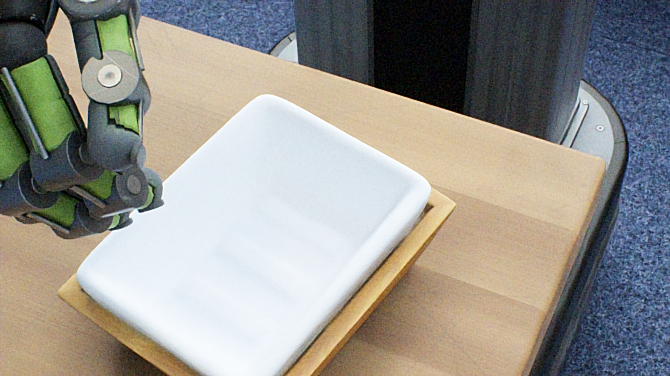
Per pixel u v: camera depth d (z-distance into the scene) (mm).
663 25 1600
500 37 1011
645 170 1452
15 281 490
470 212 504
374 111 540
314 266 462
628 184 1440
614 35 1592
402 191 455
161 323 419
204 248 468
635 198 1427
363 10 1060
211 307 450
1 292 487
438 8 1016
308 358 422
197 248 467
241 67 559
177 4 1657
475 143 526
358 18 1071
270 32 1617
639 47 1577
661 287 1350
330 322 432
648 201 1424
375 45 1087
